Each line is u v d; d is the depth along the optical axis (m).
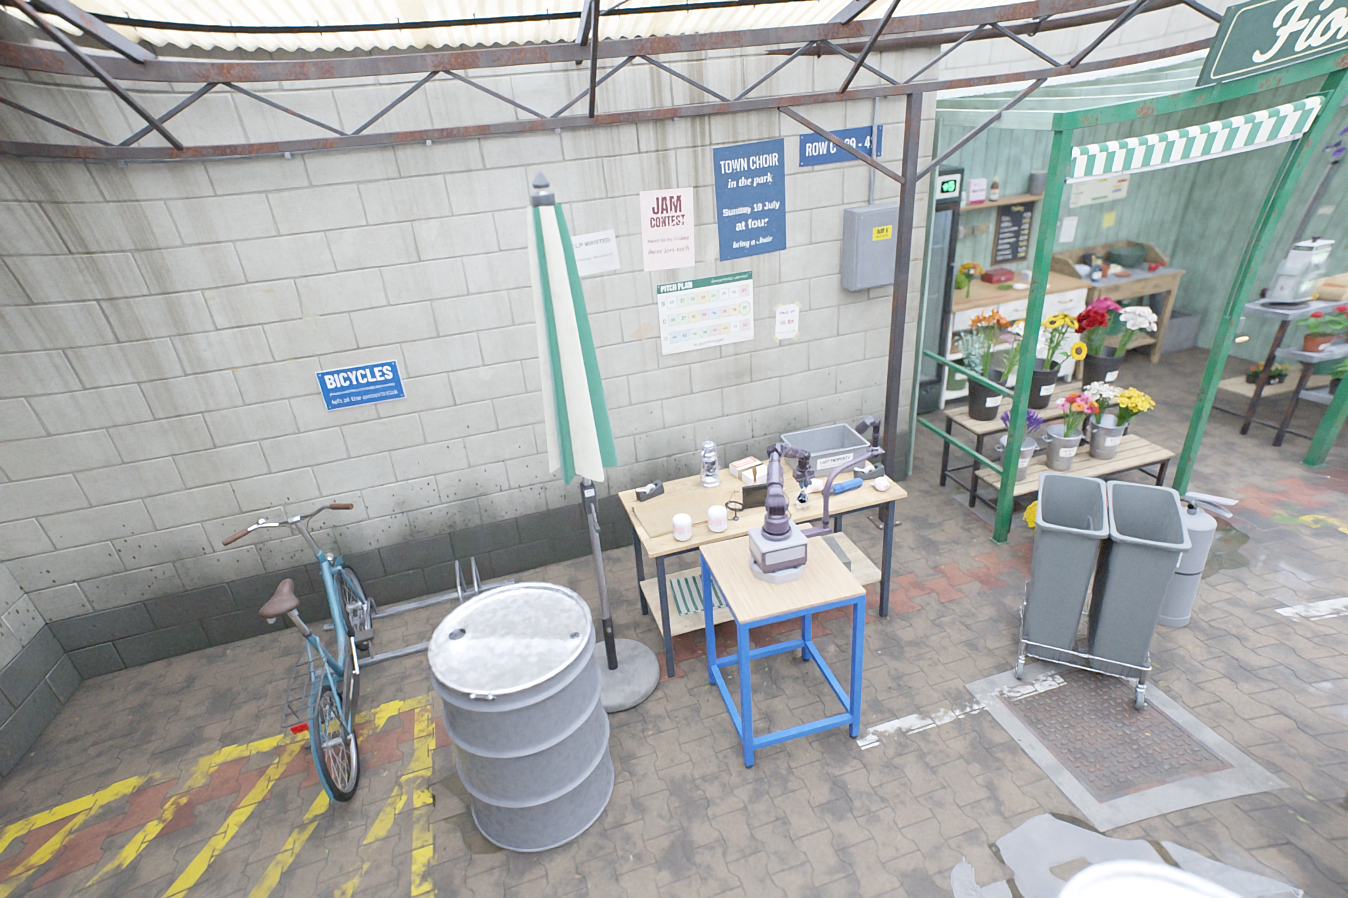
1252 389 5.545
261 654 4.202
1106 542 3.338
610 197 3.899
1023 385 4.100
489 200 3.729
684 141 3.890
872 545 4.660
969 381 4.749
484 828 3.048
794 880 2.804
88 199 3.283
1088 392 4.768
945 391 6.444
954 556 4.499
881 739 3.343
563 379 2.964
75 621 4.014
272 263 3.565
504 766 2.775
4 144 3.103
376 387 3.940
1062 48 6.137
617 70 3.396
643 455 4.607
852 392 4.880
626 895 2.805
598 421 3.095
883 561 3.905
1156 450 4.865
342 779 3.386
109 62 3.034
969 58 5.933
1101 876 1.901
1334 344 5.254
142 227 3.366
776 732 3.246
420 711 3.714
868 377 4.867
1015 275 6.630
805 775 3.204
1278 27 3.593
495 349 4.050
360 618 4.373
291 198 3.476
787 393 4.733
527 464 4.396
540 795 2.861
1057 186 3.629
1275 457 5.259
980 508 4.945
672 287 4.193
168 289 3.488
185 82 3.091
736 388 4.604
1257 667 3.596
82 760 3.673
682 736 3.439
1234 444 5.454
